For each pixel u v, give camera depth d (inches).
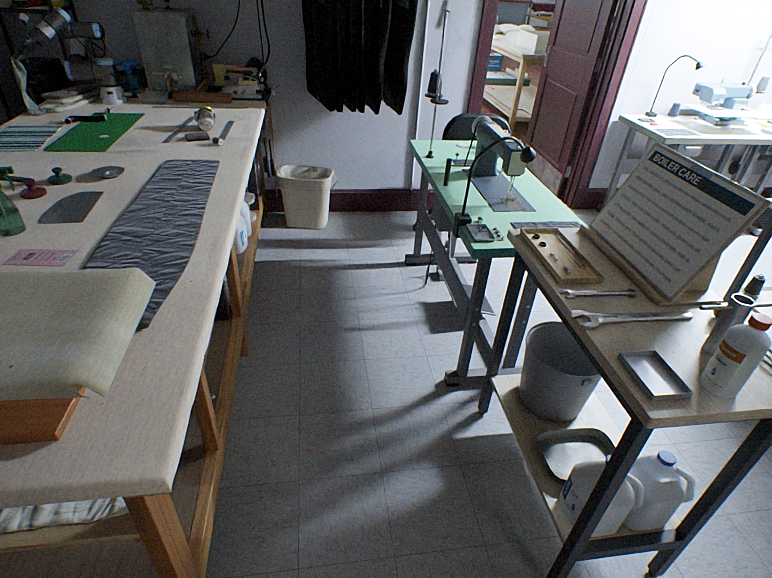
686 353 42.81
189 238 52.36
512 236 60.09
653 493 50.68
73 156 71.28
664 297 49.43
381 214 139.70
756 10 124.66
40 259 47.74
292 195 123.54
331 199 136.97
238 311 81.07
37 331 29.16
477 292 72.42
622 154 137.69
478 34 118.01
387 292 106.73
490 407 80.40
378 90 100.75
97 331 29.37
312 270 112.42
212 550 58.55
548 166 161.32
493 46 229.92
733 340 36.31
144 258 48.45
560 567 53.32
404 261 118.33
